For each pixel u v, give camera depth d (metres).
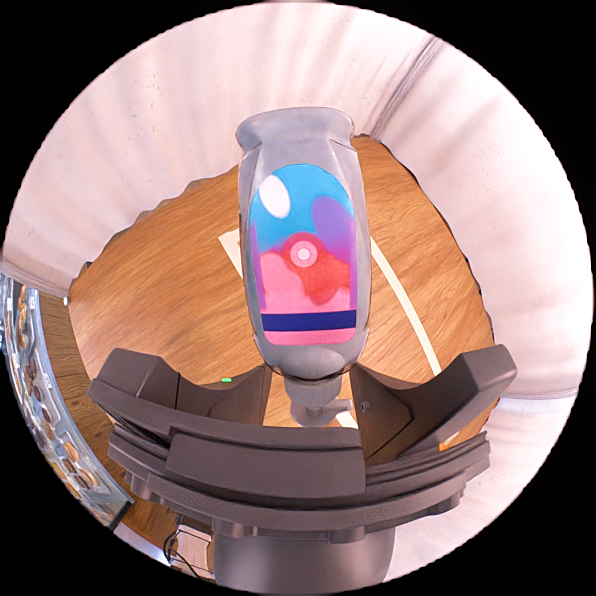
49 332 0.384
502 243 0.363
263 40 0.108
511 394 0.408
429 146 0.410
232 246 0.403
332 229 0.091
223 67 0.147
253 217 0.093
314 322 0.108
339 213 0.089
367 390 0.097
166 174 0.318
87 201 0.213
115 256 0.354
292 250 0.096
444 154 0.381
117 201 0.281
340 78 0.267
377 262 0.450
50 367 0.314
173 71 0.107
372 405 0.088
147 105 0.140
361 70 0.235
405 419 0.054
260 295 0.107
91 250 0.308
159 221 0.385
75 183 0.150
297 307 0.106
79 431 0.308
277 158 0.081
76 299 0.314
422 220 0.502
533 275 0.277
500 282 0.423
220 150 0.351
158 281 0.367
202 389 0.055
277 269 0.100
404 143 0.467
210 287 0.384
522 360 0.372
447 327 0.460
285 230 0.093
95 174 0.179
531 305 0.308
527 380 0.333
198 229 0.397
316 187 0.084
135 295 0.353
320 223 0.090
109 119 0.106
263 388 0.121
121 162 0.210
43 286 0.187
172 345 0.354
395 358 0.421
